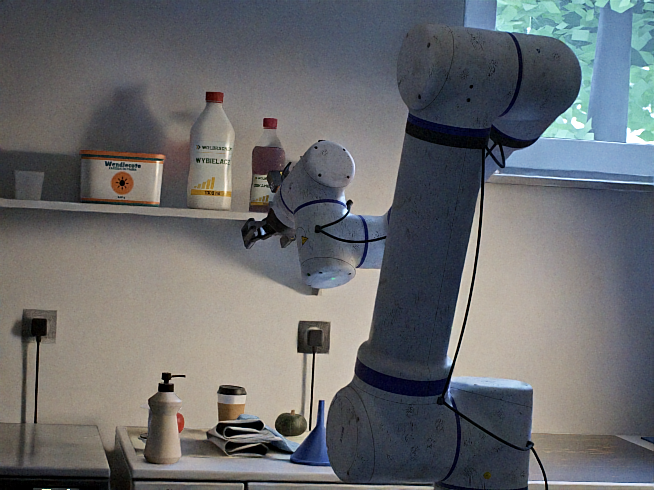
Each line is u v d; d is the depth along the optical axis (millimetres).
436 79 2256
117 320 3506
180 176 3523
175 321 3532
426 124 2310
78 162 3477
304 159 2781
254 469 2950
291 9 3561
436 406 2434
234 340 3560
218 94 3402
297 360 3590
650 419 3767
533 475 3056
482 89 2290
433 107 2294
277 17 3555
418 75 2290
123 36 3488
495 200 3672
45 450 3036
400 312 2385
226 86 3537
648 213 3749
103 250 3495
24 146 3453
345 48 3589
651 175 3897
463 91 2281
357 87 3597
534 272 3697
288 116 3568
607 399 3743
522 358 3698
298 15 3565
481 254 3669
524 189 3685
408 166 2344
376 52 3604
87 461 2935
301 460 3040
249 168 3554
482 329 3676
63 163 3471
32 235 3463
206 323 3546
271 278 3572
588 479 3044
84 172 3310
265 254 3568
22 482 2843
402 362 2401
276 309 3577
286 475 2941
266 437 3066
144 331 3519
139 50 3496
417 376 2395
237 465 2985
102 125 3485
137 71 3497
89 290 3491
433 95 2272
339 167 2786
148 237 3513
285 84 3564
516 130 2412
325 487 2955
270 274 3571
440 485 2541
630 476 3111
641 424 3763
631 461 3314
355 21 3591
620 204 3734
